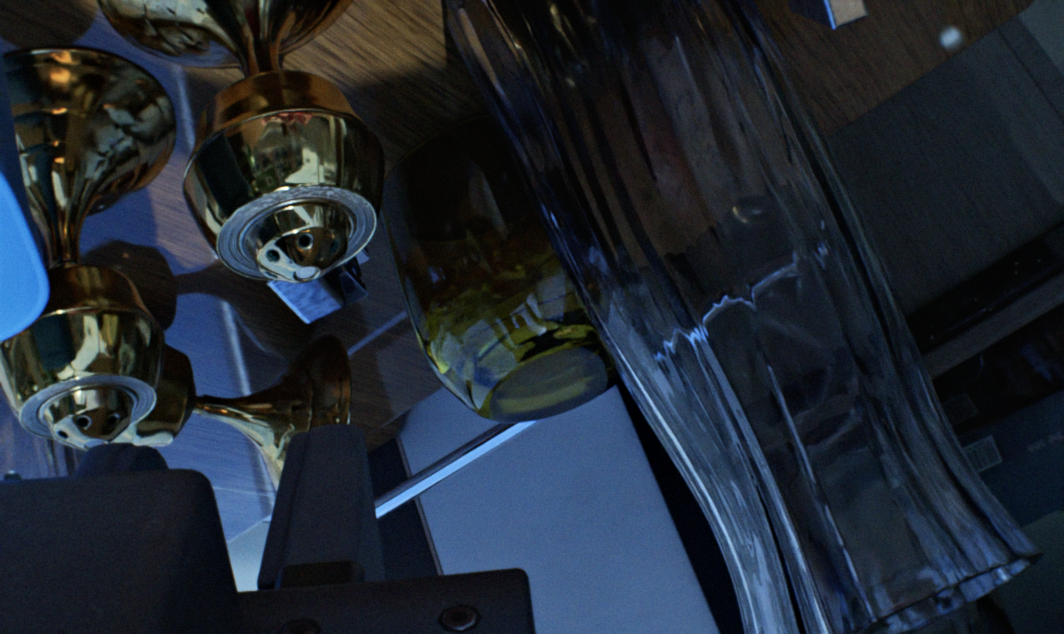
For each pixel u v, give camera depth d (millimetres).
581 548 621
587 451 635
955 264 752
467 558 661
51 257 271
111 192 298
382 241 399
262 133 213
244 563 3229
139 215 337
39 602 85
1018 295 715
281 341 433
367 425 528
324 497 150
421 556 680
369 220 231
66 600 85
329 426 172
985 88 770
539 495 645
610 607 601
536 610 626
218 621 101
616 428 629
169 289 377
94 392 247
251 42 246
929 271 761
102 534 94
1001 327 718
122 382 251
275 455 403
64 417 245
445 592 119
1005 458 1002
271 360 443
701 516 582
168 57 279
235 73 301
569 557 623
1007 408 993
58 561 91
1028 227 729
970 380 854
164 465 180
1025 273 711
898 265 775
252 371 446
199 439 481
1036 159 737
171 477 103
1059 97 737
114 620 83
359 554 141
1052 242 706
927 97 794
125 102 284
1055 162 729
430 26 313
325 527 144
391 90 330
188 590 93
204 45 264
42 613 84
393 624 114
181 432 469
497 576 122
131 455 166
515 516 650
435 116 348
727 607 561
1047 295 705
